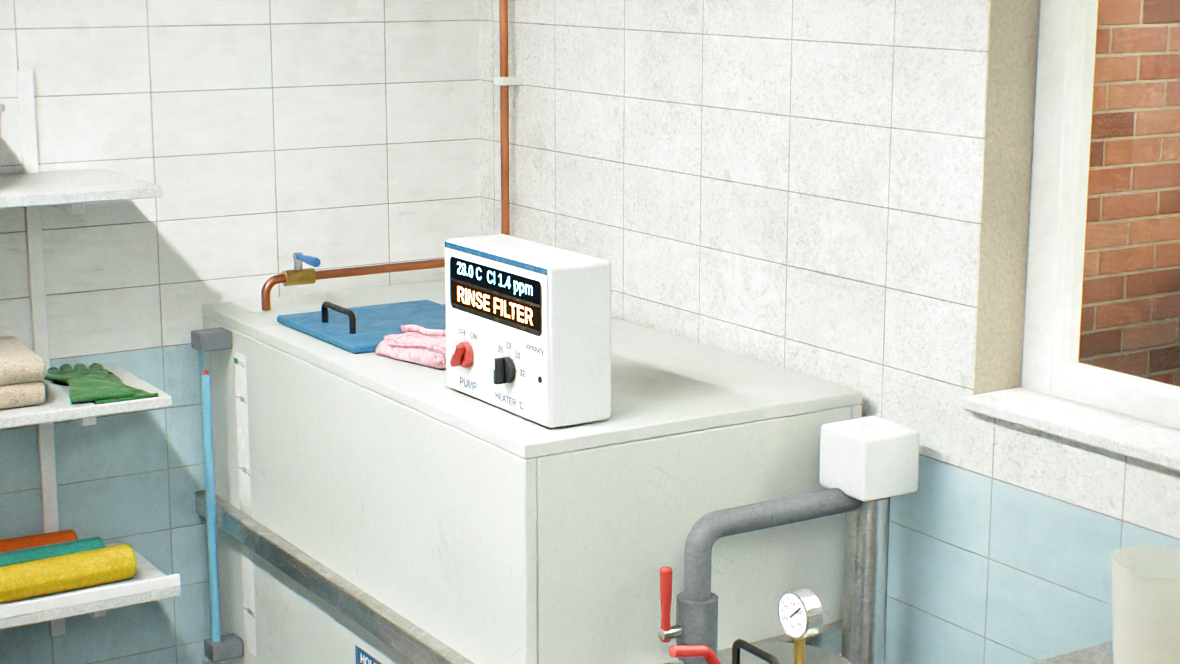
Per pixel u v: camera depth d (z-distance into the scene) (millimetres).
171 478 3740
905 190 2863
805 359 3116
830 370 3063
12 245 3492
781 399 2905
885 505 2837
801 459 2918
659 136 3412
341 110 3803
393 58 3846
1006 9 2693
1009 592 2763
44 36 3458
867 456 2765
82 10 3488
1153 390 2629
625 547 2762
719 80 3238
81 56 3501
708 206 3305
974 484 2802
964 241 2765
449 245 2907
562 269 2671
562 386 2704
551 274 2663
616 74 3511
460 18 3913
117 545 3467
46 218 3517
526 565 2673
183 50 3605
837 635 2981
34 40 3450
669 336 3382
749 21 3149
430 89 3904
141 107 3579
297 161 3771
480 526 2775
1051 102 2724
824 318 3062
